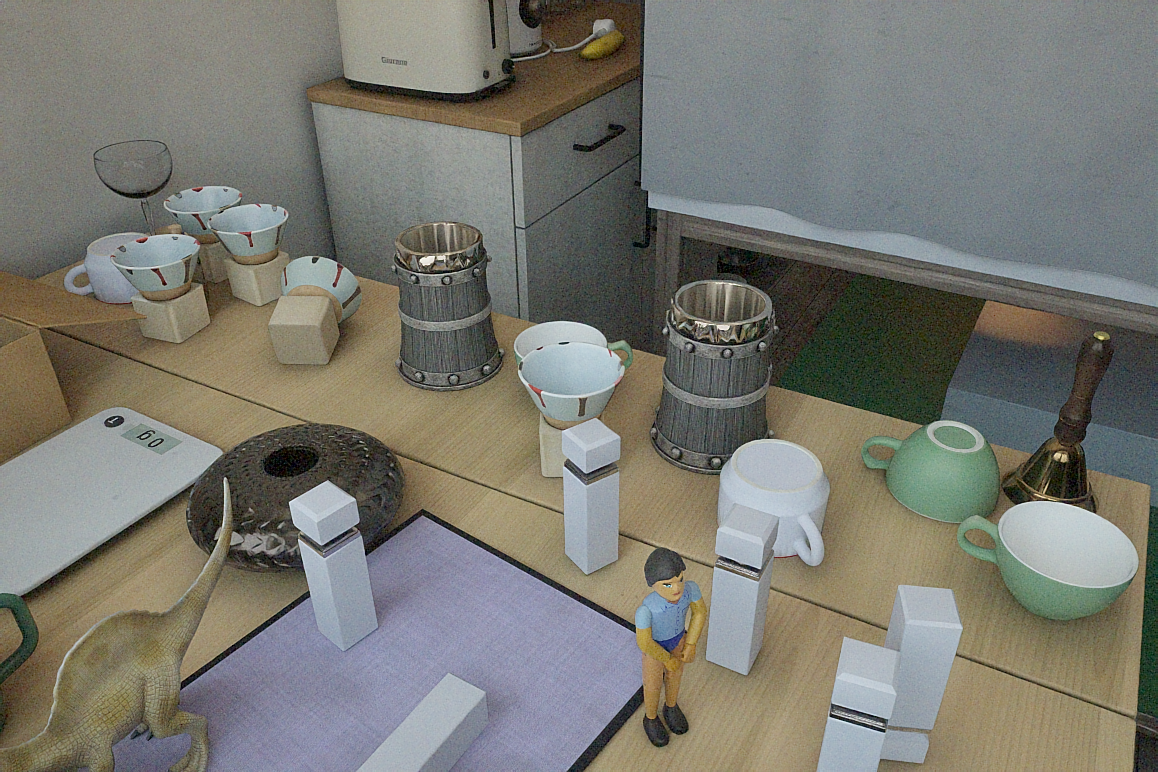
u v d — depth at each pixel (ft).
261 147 5.021
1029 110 3.103
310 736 2.029
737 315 2.860
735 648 2.140
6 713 2.080
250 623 2.327
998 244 3.351
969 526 2.337
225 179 4.865
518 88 5.083
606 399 2.664
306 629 2.290
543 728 2.040
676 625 1.879
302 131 5.251
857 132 3.422
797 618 2.324
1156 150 3.005
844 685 1.656
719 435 2.773
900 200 3.516
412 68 4.825
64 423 3.064
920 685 1.840
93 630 1.720
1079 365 2.492
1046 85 3.047
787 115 3.583
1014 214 3.279
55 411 3.024
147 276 3.348
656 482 2.791
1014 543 2.423
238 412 3.129
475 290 3.134
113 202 4.332
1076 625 2.297
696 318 2.626
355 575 2.156
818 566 2.480
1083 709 2.086
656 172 3.925
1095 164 3.108
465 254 3.043
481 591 2.394
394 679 2.158
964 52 3.157
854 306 7.325
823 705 2.101
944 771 1.957
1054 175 3.170
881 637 2.269
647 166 3.934
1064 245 3.270
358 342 3.528
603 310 6.021
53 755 1.684
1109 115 3.022
